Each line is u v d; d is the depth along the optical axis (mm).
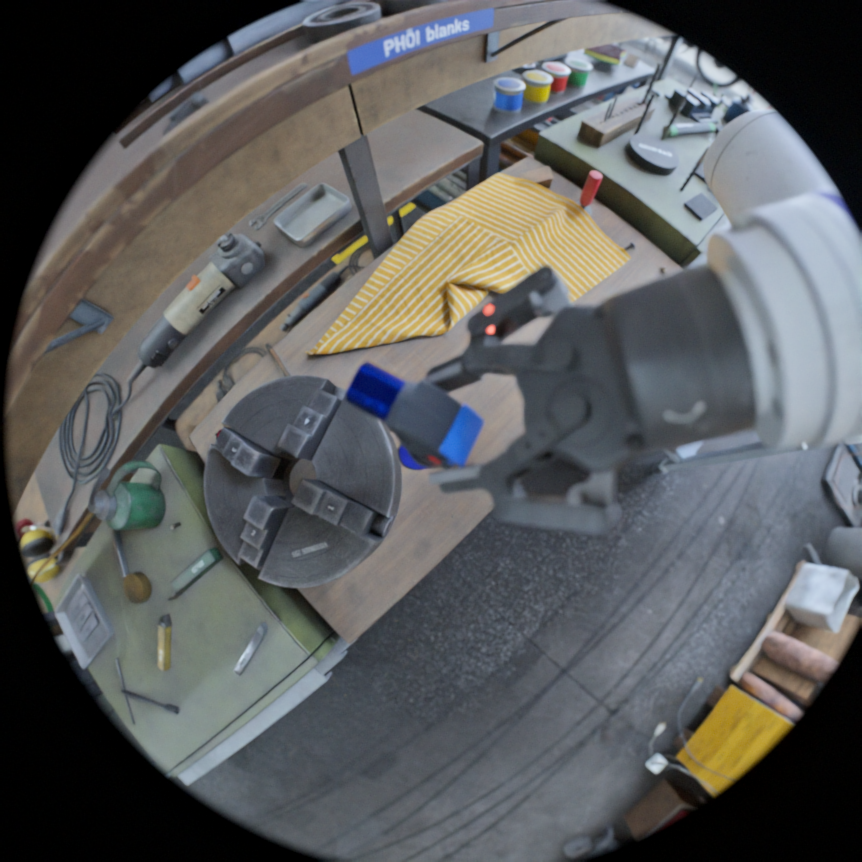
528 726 1071
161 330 419
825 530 1187
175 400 474
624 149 557
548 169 563
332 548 347
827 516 1201
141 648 373
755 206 163
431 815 973
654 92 615
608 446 138
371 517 351
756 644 1066
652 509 1237
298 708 1083
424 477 479
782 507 1221
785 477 1249
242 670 364
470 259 546
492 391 502
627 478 1263
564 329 154
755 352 90
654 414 112
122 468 341
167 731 342
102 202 97
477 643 1148
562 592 1182
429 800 993
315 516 354
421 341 519
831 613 911
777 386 85
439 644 1148
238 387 508
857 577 961
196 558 406
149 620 383
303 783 998
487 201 576
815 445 89
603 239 558
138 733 335
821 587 958
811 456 1266
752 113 140
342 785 1004
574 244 555
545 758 1035
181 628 384
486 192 580
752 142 146
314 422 351
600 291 537
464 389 503
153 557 404
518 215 568
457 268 543
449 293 514
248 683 371
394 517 400
